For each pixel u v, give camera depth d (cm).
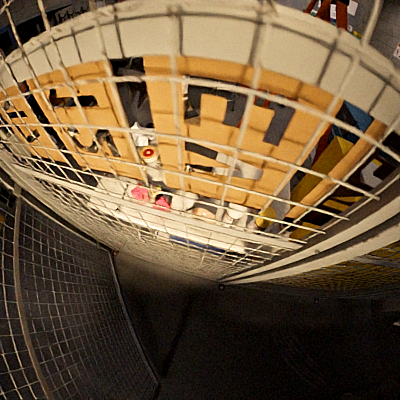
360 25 102.2
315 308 114.7
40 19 85.9
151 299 122.9
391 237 12.1
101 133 67.4
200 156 25.0
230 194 31.6
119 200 30.3
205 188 32.2
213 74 14.0
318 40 6.5
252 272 53.6
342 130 159.0
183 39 9.3
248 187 28.2
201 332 111.0
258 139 19.3
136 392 80.8
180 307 120.7
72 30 8.5
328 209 26.1
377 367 62.7
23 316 29.1
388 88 6.1
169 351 102.6
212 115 18.3
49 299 112.9
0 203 158.5
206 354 101.8
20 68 11.5
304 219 31.5
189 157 25.8
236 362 97.5
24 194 50.4
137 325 111.8
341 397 57.4
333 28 5.2
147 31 9.0
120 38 9.6
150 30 8.9
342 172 18.4
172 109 18.9
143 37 9.5
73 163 188.2
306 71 8.8
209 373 93.2
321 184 21.8
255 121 17.3
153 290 126.5
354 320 101.9
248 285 116.4
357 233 15.9
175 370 94.3
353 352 84.1
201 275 122.9
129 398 76.6
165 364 96.7
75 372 81.8
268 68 9.7
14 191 44.0
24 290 112.0
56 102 166.6
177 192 83.6
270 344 103.3
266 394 78.7
